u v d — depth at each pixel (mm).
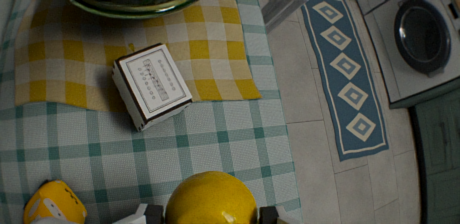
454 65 1316
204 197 171
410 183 1863
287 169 358
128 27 311
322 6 1830
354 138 1668
